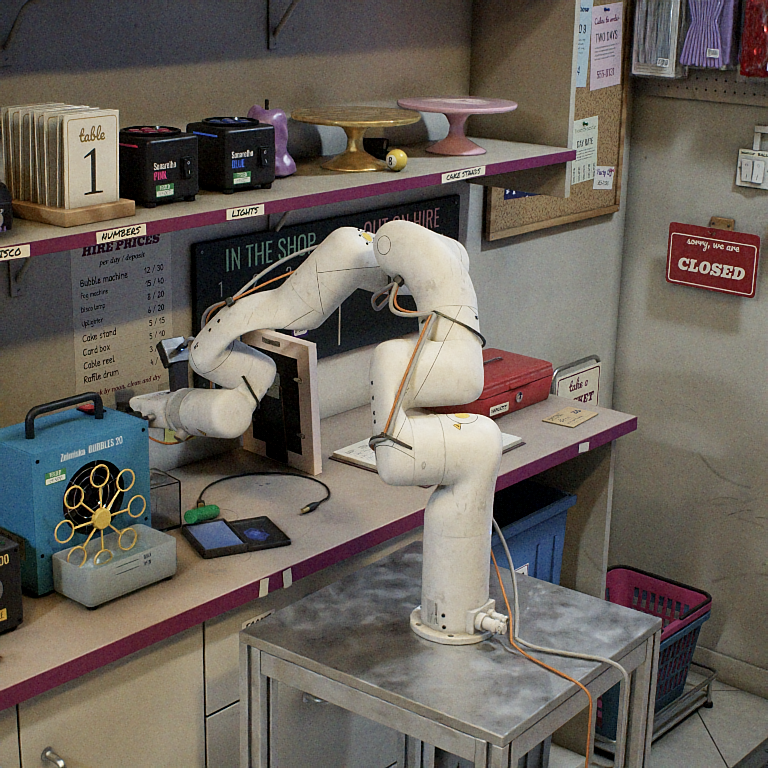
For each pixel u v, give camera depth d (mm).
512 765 1820
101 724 1998
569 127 2863
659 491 3737
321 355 2804
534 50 2875
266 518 2361
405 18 2803
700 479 3649
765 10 3151
